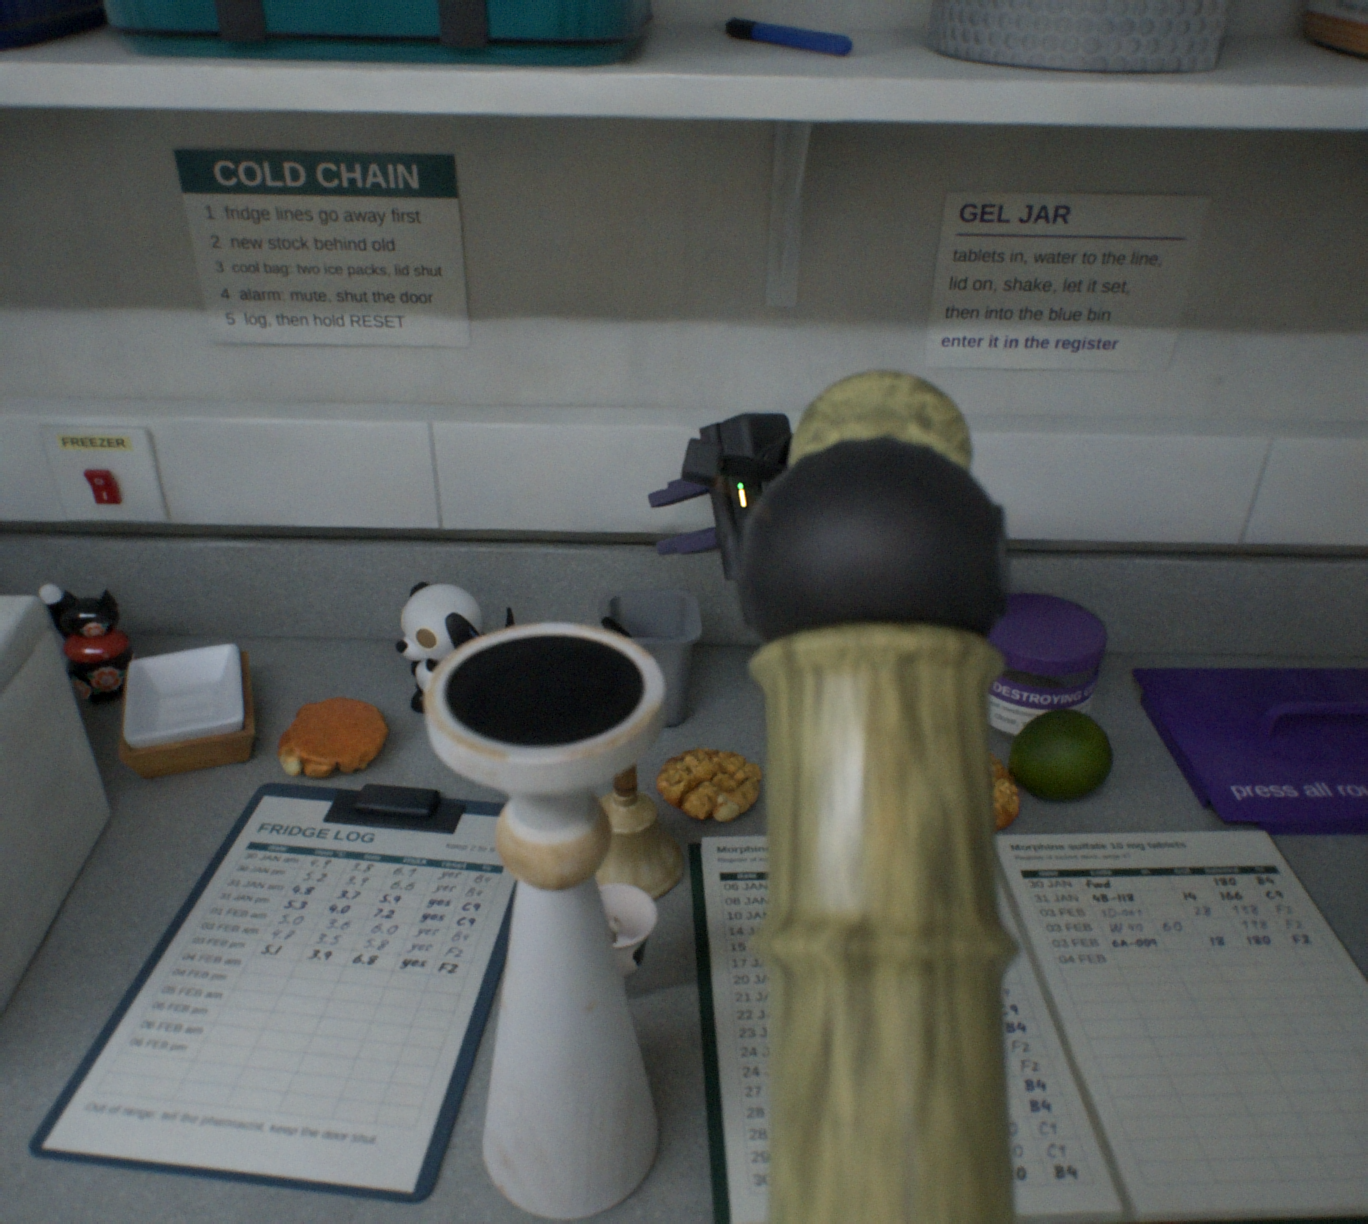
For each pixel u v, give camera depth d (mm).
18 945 745
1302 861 862
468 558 1045
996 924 383
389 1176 638
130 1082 685
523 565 1048
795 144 812
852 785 381
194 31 634
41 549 1045
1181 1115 667
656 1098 686
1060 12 640
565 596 1065
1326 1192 629
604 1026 578
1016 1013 723
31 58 639
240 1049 705
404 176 888
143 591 1067
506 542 1050
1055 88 624
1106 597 1059
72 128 876
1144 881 825
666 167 886
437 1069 695
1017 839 859
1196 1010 730
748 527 430
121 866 839
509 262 926
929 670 390
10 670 738
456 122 871
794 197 812
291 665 1056
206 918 793
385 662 1062
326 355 968
